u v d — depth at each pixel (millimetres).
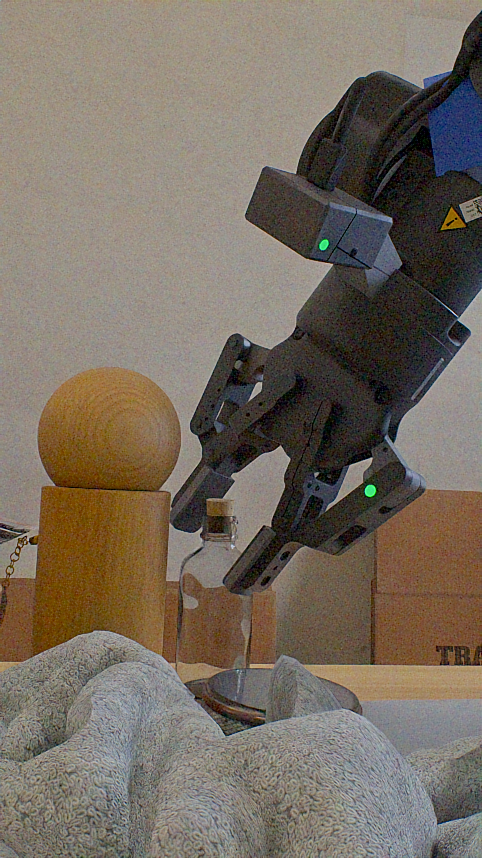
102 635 259
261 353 432
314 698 268
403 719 396
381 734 177
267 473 1629
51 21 1567
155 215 1596
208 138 1611
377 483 364
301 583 1639
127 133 1588
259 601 1556
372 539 1661
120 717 192
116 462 337
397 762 173
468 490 1691
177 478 1603
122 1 1587
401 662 1521
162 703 221
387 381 369
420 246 369
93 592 333
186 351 1605
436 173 372
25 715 245
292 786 151
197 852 138
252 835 149
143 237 1593
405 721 393
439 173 372
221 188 1615
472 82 359
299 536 385
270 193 321
